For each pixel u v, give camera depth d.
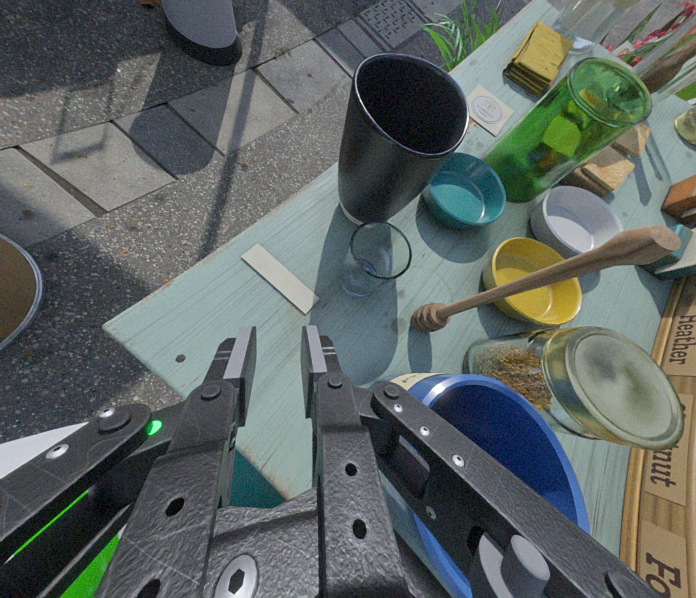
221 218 1.120
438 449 0.066
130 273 0.964
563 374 0.153
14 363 0.824
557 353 0.159
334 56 1.645
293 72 1.516
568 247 0.276
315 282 0.220
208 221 1.101
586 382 0.153
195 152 1.194
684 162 0.417
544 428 0.133
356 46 1.727
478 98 0.362
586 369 0.156
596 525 0.213
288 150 1.334
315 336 0.111
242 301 0.199
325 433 0.060
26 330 0.853
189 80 1.308
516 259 0.280
